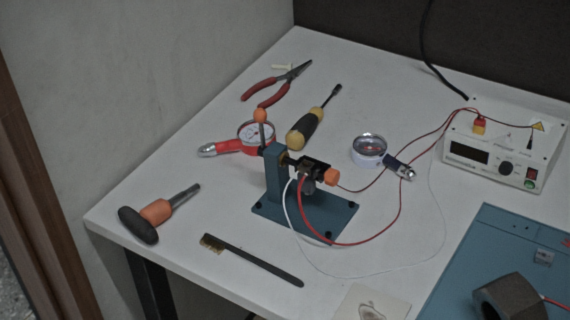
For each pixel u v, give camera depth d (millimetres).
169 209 1016
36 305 1223
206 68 1216
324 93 1239
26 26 861
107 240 1134
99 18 961
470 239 967
